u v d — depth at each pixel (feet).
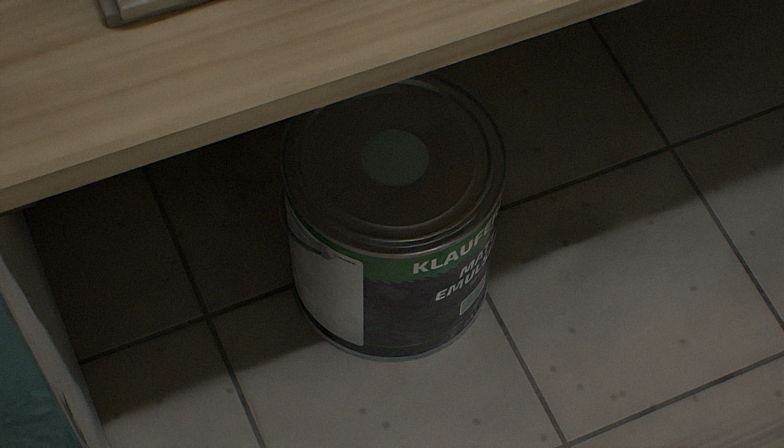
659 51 3.598
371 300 2.829
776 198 3.402
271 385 3.047
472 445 3.017
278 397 3.034
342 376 3.072
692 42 3.622
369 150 2.759
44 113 1.583
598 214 3.336
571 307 3.205
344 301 2.873
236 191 3.284
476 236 2.735
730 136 3.483
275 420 3.007
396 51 1.671
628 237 3.311
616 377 3.126
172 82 1.619
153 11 1.629
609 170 3.402
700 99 3.533
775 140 3.489
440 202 2.714
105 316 3.096
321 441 2.992
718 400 3.119
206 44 1.650
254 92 1.622
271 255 3.207
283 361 3.078
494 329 3.160
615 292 3.234
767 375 3.160
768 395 3.136
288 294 3.161
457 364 3.109
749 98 3.547
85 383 2.977
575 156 3.414
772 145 3.480
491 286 3.215
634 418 3.080
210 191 3.278
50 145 1.563
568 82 3.524
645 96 3.523
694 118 3.501
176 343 3.078
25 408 1.731
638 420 3.079
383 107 2.814
